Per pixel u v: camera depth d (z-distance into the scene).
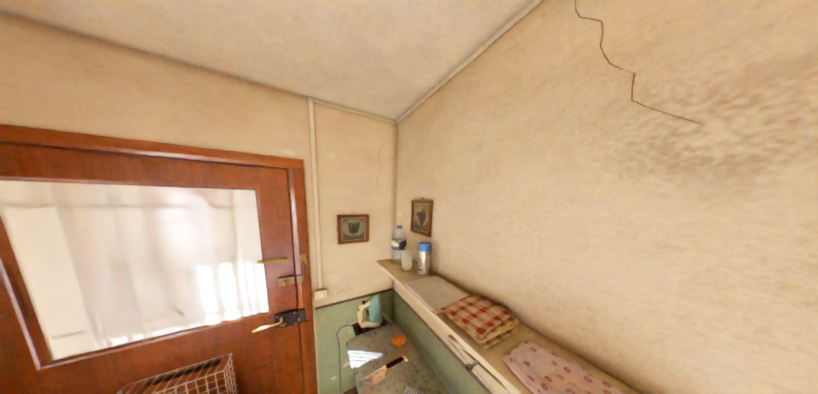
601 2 0.346
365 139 1.058
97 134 0.610
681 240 0.285
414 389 0.717
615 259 0.348
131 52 0.617
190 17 0.504
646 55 0.304
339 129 0.980
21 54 0.526
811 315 0.213
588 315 0.386
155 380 0.801
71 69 0.568
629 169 0.327
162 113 0.671
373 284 1.246
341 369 1.229
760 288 0.236
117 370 0.721
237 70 0.710
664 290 0.301
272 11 0.482
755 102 0.233
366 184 1.105
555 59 0.413
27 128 0.541
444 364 0.835
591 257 0.377
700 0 0.261
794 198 0.217
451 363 0.790
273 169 0.865
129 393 0.748
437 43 0.567
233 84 0.751
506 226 0.537
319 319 1.096
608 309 0.359
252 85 0.780
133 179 0.663
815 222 0.209
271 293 0.947
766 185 0.230
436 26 0.512
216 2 0.463
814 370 0.213
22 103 0.538
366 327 1.140
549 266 0.445
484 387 0.638
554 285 0.438
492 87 0.554
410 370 0.849
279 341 1.005
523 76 0.475
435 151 0.813
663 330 0.304
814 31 0.204
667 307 0.299
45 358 0.638
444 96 0.743
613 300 0.353
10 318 0.586
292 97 0.856
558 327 0.435
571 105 0.393
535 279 0.475
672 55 0.283
